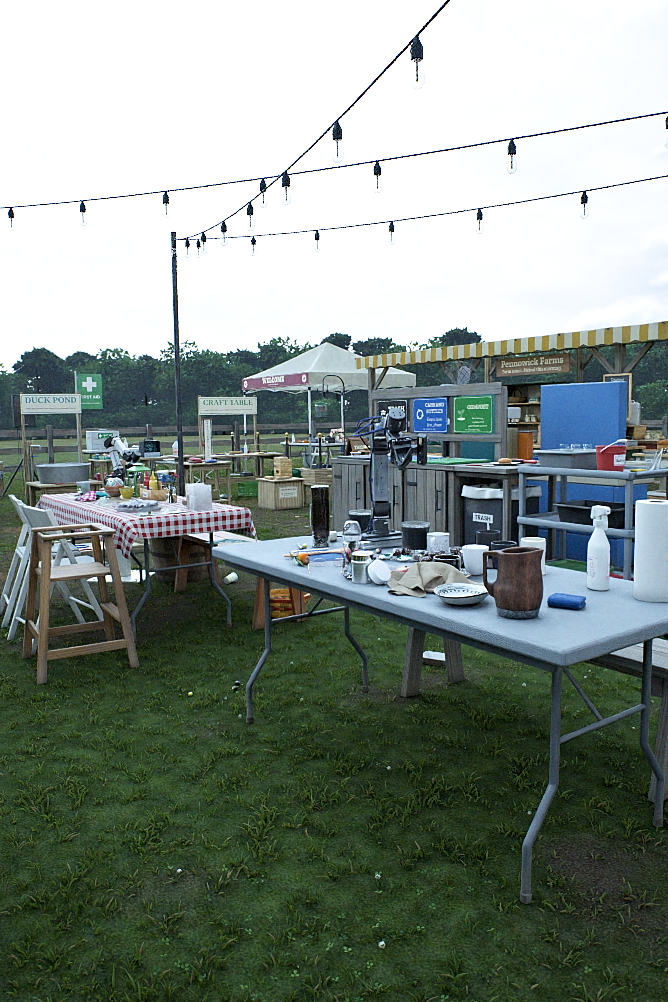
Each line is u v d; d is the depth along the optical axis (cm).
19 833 231.6
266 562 283.0
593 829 226.7
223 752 286.0
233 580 592.9
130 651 391.2
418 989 164.8
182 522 425.7
